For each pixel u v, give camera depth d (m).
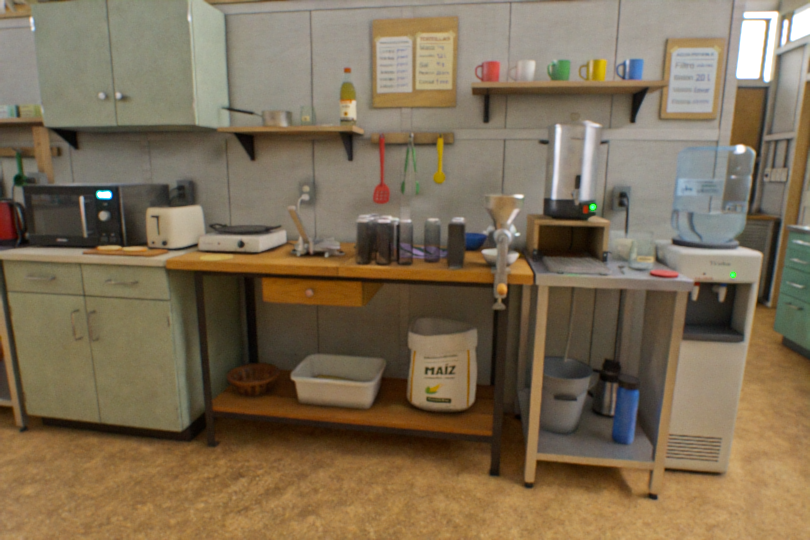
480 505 1.798
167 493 1.839
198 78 2.138
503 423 2.399
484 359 2.471
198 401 2.243
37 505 1.751
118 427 2.245
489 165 2.284
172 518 1.705
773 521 1.707
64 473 1.945
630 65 1.981
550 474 1.989
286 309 2.588
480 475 1.980
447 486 1.908
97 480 1.906
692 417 1.941
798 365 3.150
